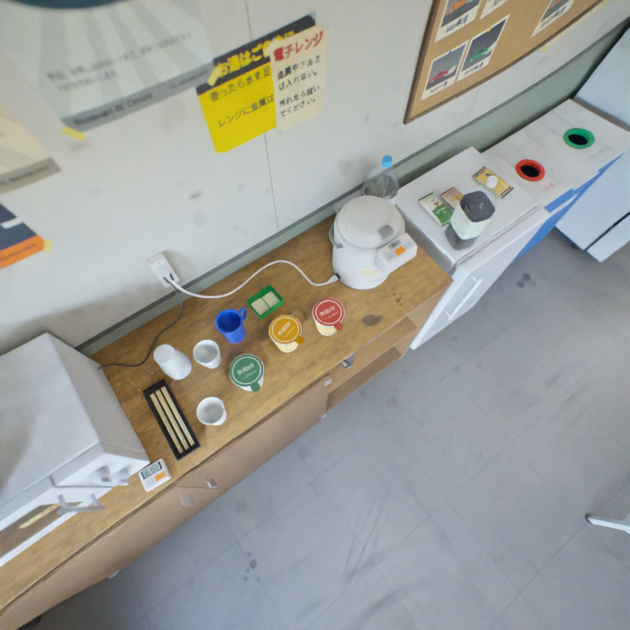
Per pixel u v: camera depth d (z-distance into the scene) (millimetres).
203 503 1602
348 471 1864
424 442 1924
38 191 725
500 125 1732
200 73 734
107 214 852
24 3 567
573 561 1731
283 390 1156
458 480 1855
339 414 1973
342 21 842
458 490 1837
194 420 1117
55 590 1120
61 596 1235
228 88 797
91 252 903
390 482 1847
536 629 1638
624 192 1983
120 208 860
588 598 1688
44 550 986
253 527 1762
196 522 1766
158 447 1086
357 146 1214
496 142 1850
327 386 1317
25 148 660
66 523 1007
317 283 1309
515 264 2359
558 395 2031
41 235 794
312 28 807
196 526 1760
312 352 1206
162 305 1226
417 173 1600
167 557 1708
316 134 1062
